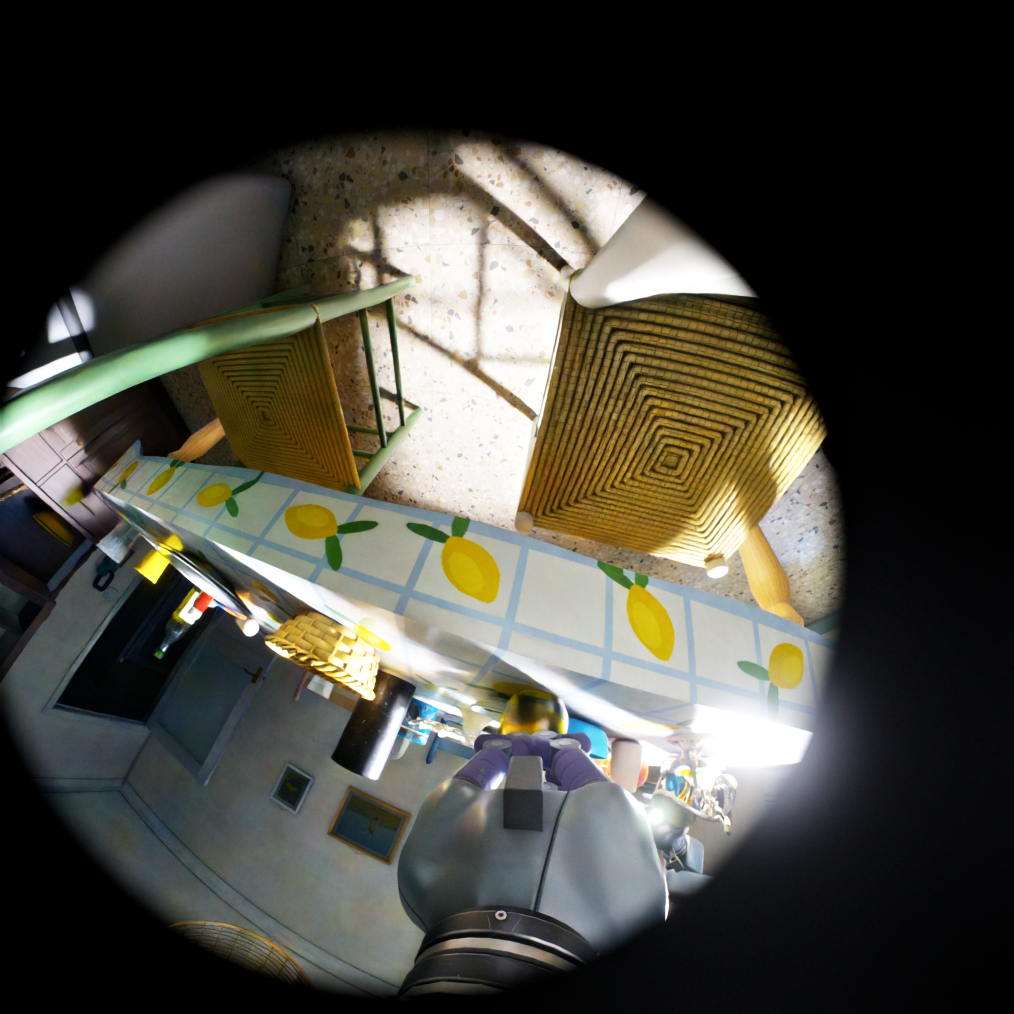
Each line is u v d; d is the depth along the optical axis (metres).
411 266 0.511
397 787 1.706
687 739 0.245
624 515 0.387
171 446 1.305
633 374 0.240
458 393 0.760
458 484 1.048
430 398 0.807
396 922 1.145
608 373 0.255
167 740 1.754
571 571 0.265
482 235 0.410
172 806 1.536
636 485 0.341
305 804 1.634
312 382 0.423
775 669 0.170
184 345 0.194
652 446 0.290
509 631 0.237
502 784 1.663
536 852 0.064
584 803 0.083
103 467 0.983
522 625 0.239
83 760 1.272
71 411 0.134
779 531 0.550
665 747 0.330
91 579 1.313
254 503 0.353
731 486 0.263
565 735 0.171
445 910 0.059
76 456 0.845
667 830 0.338
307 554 0.302
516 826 0.074
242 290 0.533
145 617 3.283
